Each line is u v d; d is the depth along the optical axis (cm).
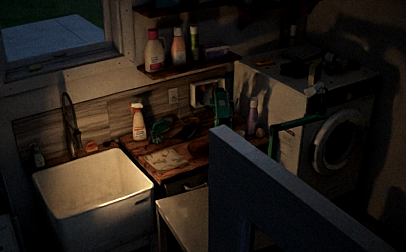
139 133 308.2
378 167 338.2
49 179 291.3
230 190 85.4
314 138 299.7
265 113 317.0
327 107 283.9
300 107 284.3
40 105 277.7
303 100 280.0
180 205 259.0
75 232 255.2
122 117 311.1
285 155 311.8
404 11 278.9
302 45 341.3
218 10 311.8
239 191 82.6
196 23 307.8
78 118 294.2
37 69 268.5
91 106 295.1
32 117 277.4
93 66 282.0
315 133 297.8
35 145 282.1
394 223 339.6
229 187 85.4
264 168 74.6
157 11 267.5
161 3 271.6
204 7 277.9
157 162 286.8
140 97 311.1
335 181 336.0
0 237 240.1
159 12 265.5
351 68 310.9
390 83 306.3
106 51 292.5
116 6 273.5
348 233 61.1
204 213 252.7
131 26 282.5
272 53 338.0
